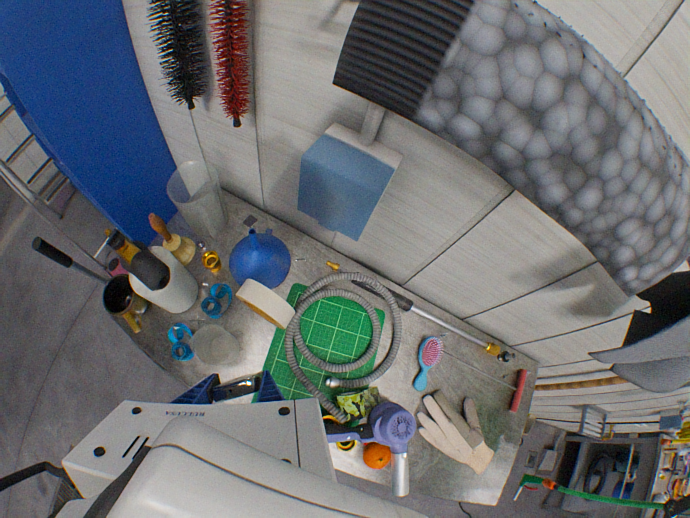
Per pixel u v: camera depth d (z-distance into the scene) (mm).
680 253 67
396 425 378
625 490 741
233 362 453
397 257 512
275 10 201
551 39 60
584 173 83
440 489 400
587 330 373
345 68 103
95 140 346
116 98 339
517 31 64
